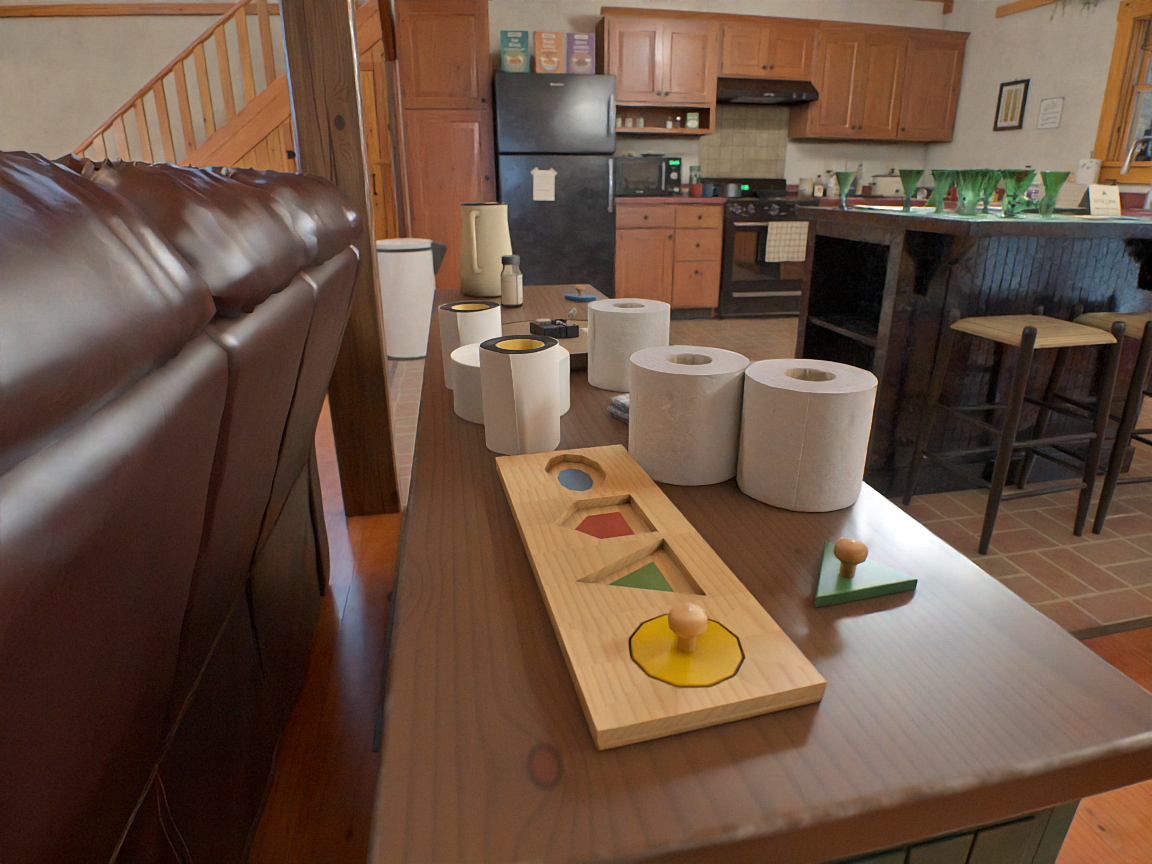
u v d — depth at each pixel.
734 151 5.359
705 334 4.704
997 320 1.890
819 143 5.477
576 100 4.304
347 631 1.585
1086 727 0.313
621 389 0.835
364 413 2.030
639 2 4.855
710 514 0.527
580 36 4.409
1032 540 1.976
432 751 0.305
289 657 1.244
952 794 0.285
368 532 2.040
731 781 0.289
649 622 0.376
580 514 0.517
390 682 0.350
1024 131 4.647
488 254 1.493
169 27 6.354
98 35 6.253
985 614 0.401
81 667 0.356
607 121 4.386
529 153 4.422
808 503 0.526
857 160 5.588
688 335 4.673
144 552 0.423
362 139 1.774
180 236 0.528
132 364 0.359
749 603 0.393
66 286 0.315
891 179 5.256
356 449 2.064
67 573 0.307
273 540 1.167
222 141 5.950
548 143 4.364
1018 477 2.335
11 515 0.264
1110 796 1.123
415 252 3.845
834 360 2.676
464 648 0.375
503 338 0.662
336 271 1.055
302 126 1.733
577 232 4.600
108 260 0.371
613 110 4.369
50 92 6.333
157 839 0.678
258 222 0.666
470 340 0.816
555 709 0.331
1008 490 2.306
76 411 0.308
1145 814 1.084
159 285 0.418
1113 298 2.171
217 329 0.557
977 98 5.049
